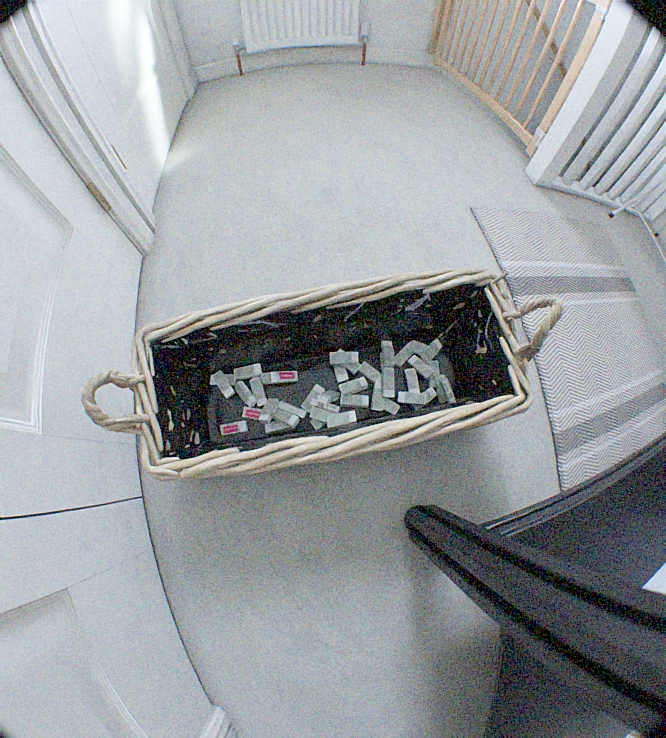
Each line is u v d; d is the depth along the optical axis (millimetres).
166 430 345
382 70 833
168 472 300
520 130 605
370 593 427
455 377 482
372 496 467
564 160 521
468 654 383
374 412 473
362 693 367
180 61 583
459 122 722
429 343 499
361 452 321
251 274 558
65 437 294
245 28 564
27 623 119
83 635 187
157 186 619
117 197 415
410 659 388
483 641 390
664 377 516
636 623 52
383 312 398
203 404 463
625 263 604
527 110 1028
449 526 336
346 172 629
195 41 595
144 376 331
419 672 378
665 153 304
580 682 53
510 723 155
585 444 474
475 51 713
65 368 312
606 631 58
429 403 476
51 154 220
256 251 571
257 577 433
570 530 230
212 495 465
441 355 495
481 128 721
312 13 535
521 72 442
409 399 457
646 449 287
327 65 840
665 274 617
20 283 221
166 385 372
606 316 546
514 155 689
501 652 201
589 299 555
